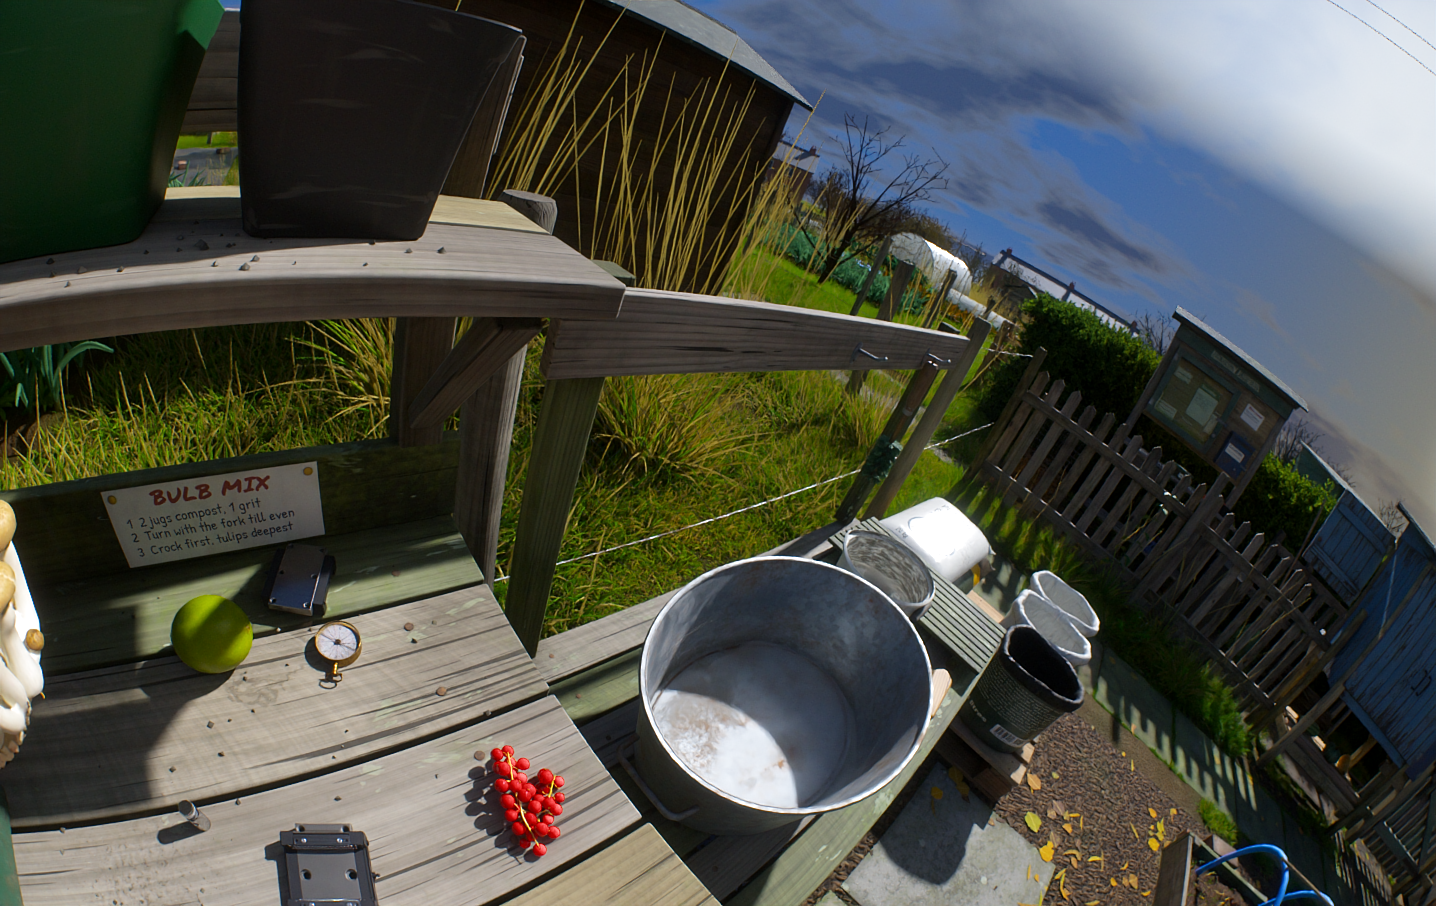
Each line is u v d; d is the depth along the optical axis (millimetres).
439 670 370
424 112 180
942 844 1118
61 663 168
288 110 139
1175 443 3489
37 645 53
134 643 230
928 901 952
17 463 659
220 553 339
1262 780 1500
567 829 301
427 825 262
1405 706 846
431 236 237
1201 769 1543
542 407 556
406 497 467
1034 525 3035
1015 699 1261
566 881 267
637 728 641
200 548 319
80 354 1047
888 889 974
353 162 175
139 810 145
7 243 66
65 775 115
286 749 252
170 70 96
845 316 763
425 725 325
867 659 844
